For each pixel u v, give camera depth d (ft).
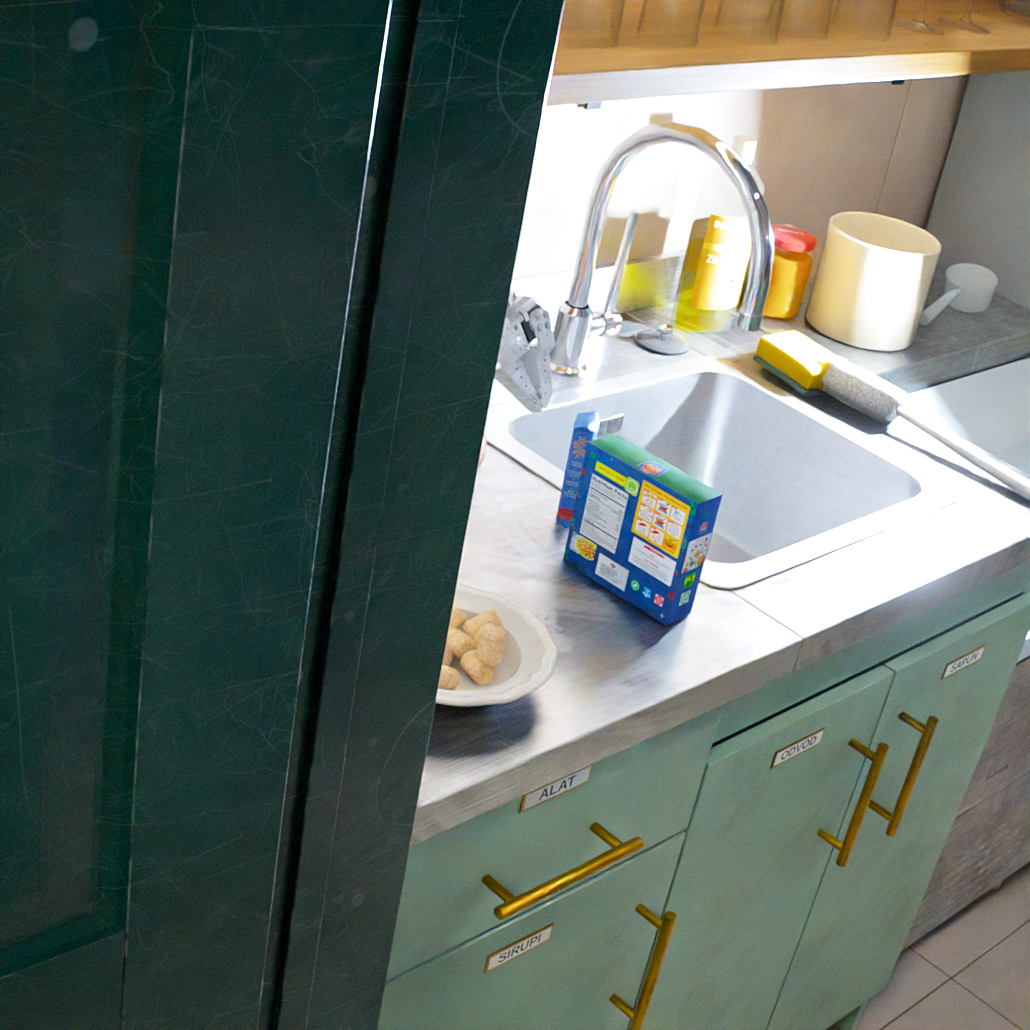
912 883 7.087
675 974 5.826
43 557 2.592
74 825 2.940
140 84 2.316
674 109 6.814
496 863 4.612
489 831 4.505
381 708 3.603
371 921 3.982
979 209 8.267
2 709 2.685
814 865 6.211
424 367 3.180
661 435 6.737
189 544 2.772
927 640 6.894
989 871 8.255
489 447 5.842
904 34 6.379
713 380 6.757
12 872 2.877
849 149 7.805
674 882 5.452
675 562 4.935
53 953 3.042
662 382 6.584
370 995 4.145
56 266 2.352
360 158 2.610
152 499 2.674
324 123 2.530
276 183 2.527
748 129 7.210
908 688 6.003
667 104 6.769
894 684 5.898
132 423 2.593
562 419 6.258
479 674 4.522
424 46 2.763
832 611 5.272
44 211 2.295
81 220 2.348
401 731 3.693
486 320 3.235
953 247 8.430
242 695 3.037
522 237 6.561
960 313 7.871
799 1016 6.940
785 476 6.654
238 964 3.425
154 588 2.768
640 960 5.569
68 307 2.403
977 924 8.578
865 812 5.908
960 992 8.109
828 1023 7.249
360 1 2.460
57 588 2.645
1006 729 7.385
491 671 4.539
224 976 3.414
